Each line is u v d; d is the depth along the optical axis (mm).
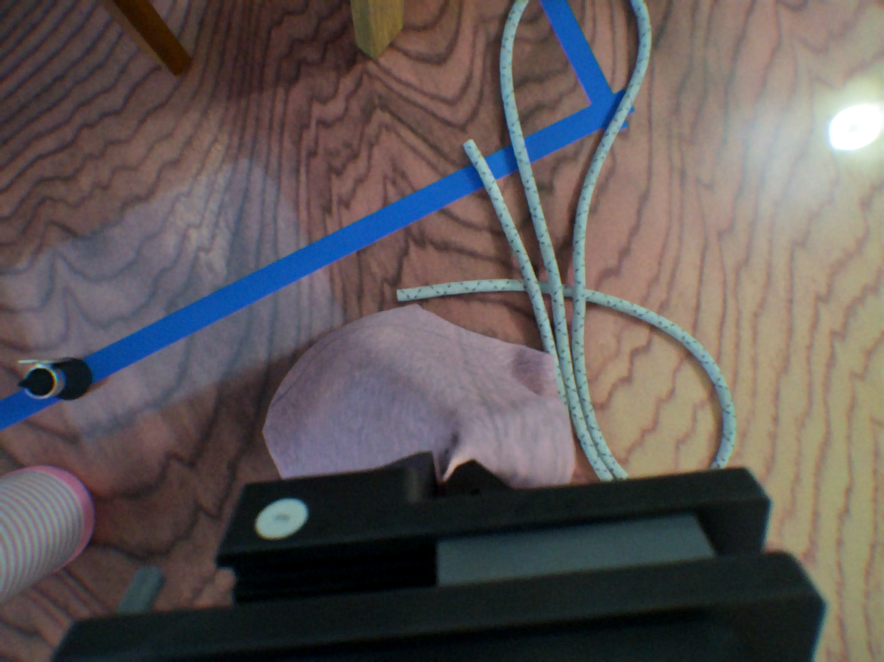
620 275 432
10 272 398
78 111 405
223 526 405
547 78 432
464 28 428
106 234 404
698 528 87
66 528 362
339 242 416
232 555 92
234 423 408
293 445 341
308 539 92
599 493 93
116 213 405
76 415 399
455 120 426
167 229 407
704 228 438
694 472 94
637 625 75
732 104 443
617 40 437
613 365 430
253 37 416
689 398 434
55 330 400
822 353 443
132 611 89
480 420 155
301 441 338
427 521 92
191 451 405
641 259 434
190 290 408
